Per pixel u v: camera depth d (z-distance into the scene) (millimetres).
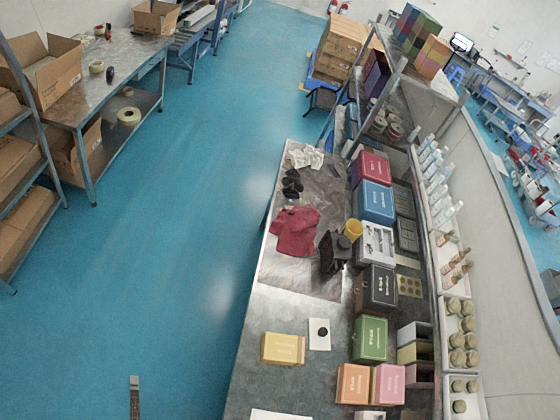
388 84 1383
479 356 856
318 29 5460
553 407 599
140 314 1591
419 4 5485
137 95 2453
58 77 1324
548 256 3249
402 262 1366
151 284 1723
